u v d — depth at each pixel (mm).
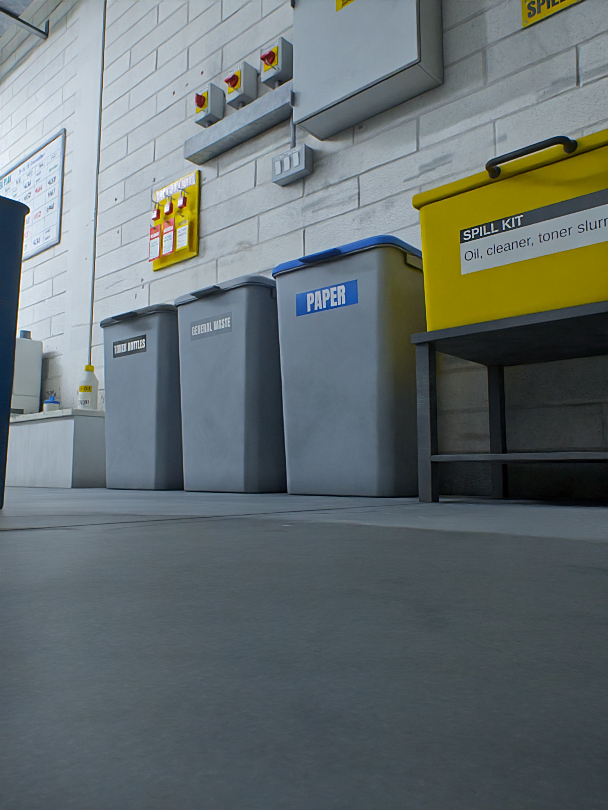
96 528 616
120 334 2196
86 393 2716
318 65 1890
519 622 227
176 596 274
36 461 2527
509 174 1150
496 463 1415
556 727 133
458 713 140
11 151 3816
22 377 3110
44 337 3287
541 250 1104
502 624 224
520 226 1132
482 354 1364
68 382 3056
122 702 147
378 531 588
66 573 337
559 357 1398
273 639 203
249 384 1744
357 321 1497
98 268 2966
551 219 1095
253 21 2346
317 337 1576
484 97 1659
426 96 1785
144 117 2809
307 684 159
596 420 1396
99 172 3047
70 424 2365
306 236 2058
